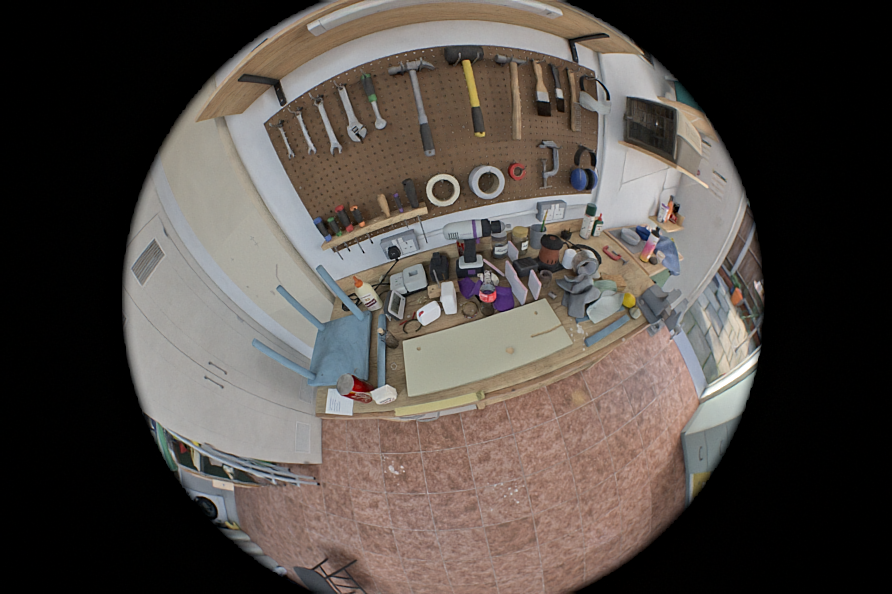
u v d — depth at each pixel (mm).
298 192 457
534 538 400
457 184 539
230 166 240
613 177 554
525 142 459
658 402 658
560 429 899
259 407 694
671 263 505
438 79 285
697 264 513
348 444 1085
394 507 730
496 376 469
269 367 912
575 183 534
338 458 1003
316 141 353
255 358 812
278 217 512
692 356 639
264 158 325
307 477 781
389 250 682
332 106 284
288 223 547
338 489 813
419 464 950
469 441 1008
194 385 282
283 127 268
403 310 675
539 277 612
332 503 713
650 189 562
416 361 529
